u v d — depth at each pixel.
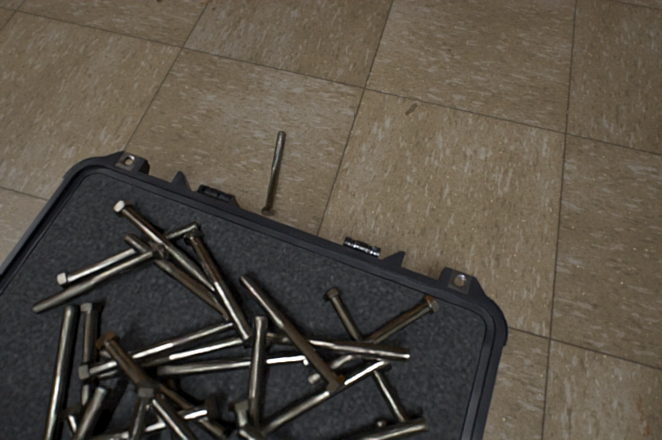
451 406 0.349
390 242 0.535
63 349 0.356
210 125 0.606
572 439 0.447
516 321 0.496
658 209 0.554
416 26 0.683
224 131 0.602
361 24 0.685
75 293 0.368
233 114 0.613
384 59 0.655
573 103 0.622
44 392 0.353
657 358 0.479
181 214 0.418
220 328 0.360
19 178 0.571
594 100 0.624
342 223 0.545
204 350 0.355
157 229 0.412
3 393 0.353
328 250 0.402
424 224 0.545
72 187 0.429
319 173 0.575
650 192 0.564
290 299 0.384
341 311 0.367
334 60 0.654
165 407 0.308
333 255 0.400
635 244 0.534
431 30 0.680
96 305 0.370
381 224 0.545
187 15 0.692
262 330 0.333
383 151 0.589
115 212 0.395
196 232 0.394
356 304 0.383
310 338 0.346
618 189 0.565
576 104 0.621
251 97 0.626
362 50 0.663
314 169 0.577
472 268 0.521
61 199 0.423
